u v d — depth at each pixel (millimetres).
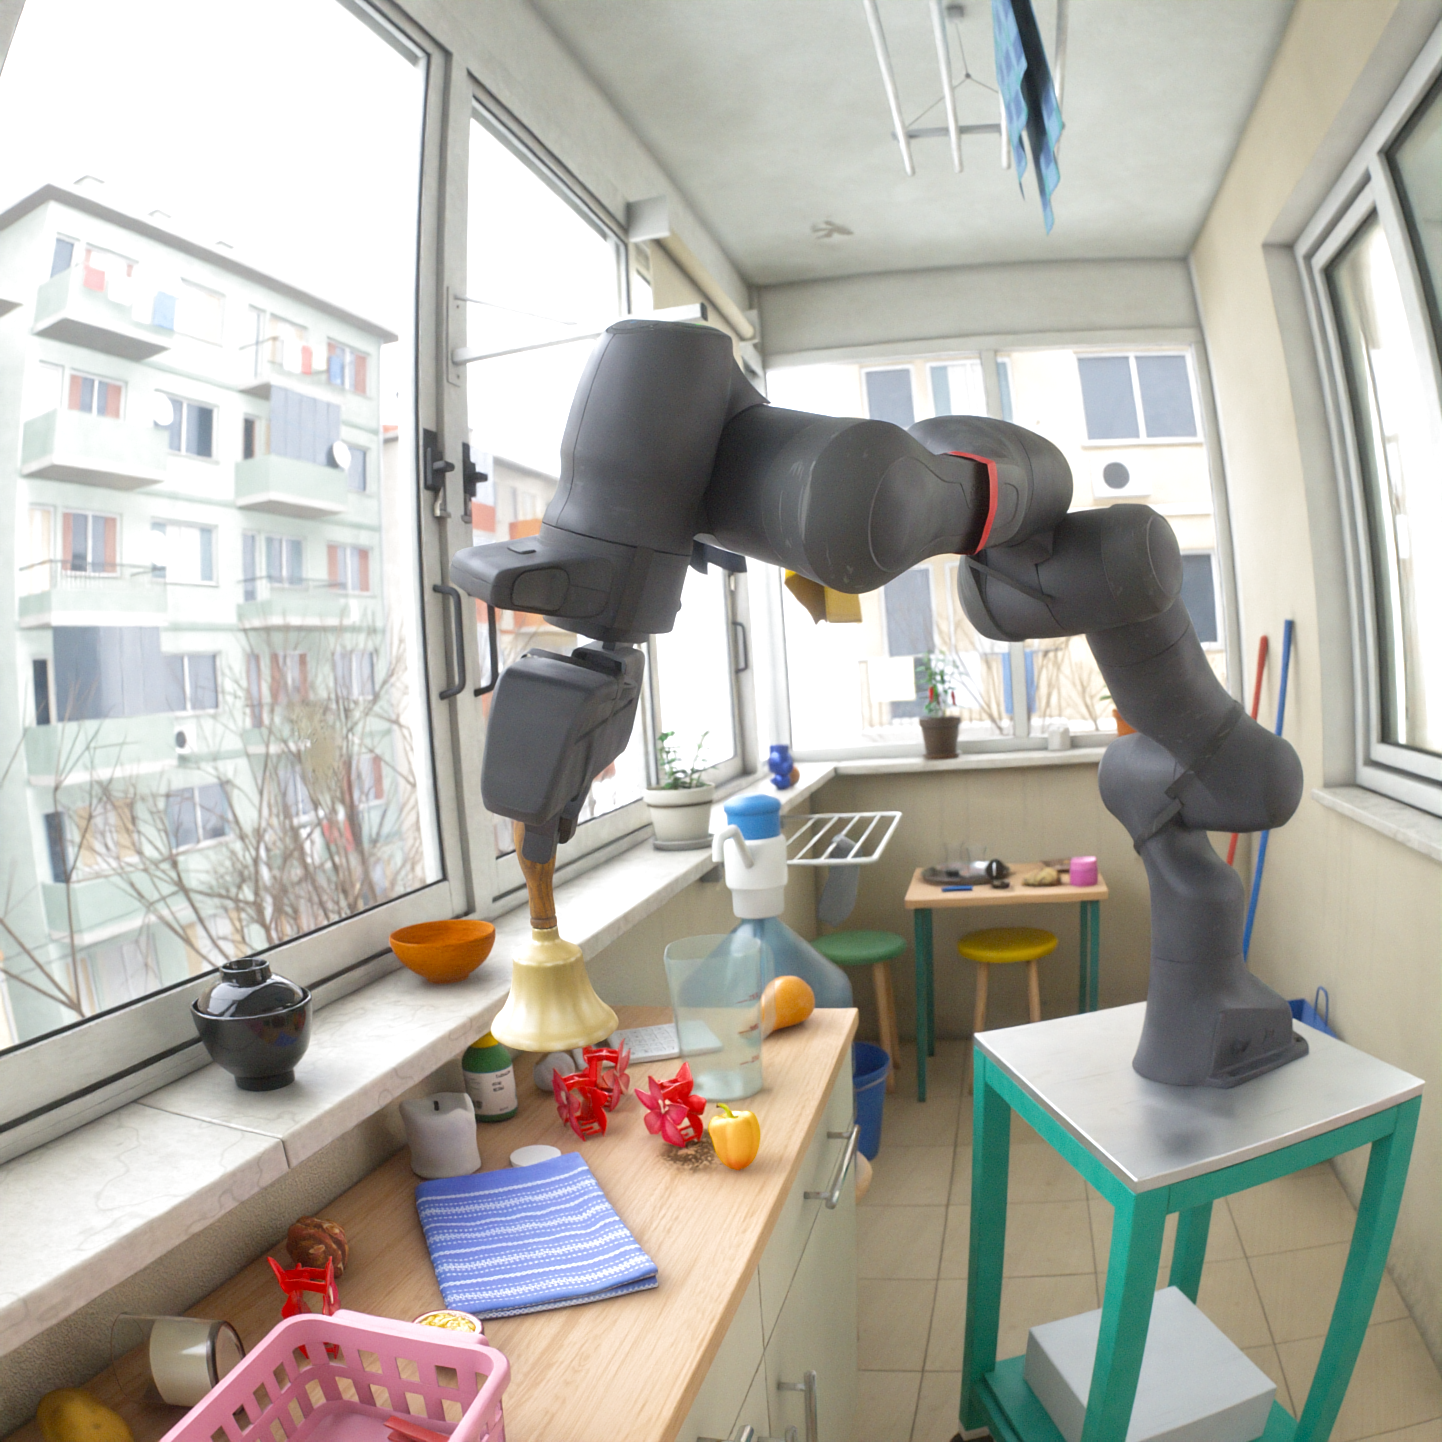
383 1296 697
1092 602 851
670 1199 877
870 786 3372
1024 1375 1247
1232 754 970
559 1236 790
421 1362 529
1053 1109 1030
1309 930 2385
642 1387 588
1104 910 3206
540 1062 1148
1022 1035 1259
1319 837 2316
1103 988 3218
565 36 1766
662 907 1898
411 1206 859
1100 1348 872
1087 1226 2020
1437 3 991
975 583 921
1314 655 2310
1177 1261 1333
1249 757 964
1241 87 1871
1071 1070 1121
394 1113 996
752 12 1727
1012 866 3123
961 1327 1710
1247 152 2113
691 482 569
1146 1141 908
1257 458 2654
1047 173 1293
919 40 1836
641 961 1770
